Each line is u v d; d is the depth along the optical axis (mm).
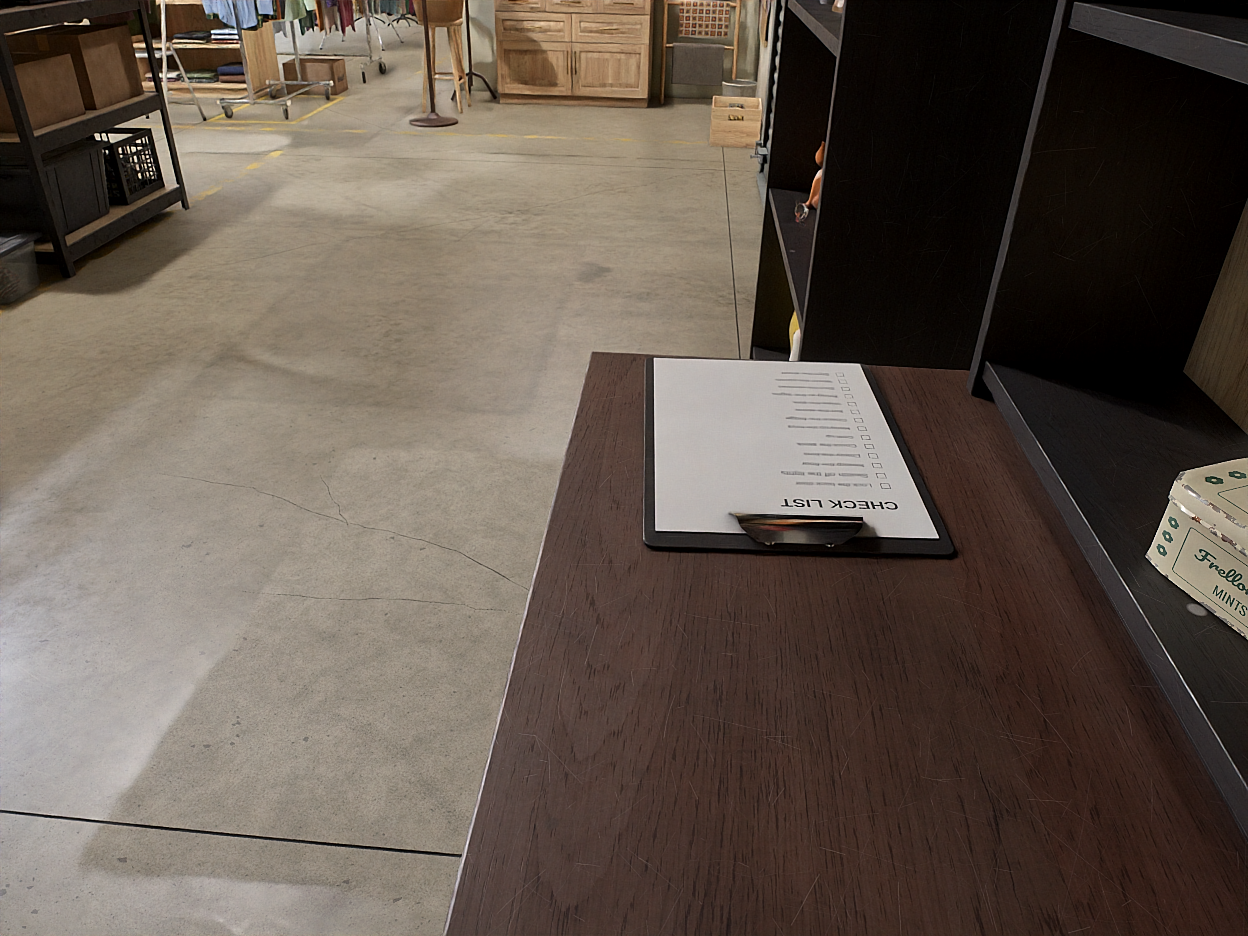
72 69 3579
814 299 1154
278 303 3367
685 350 3077
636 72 6691
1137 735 503
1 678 1715
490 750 487
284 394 2744
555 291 3524
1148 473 672
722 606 592
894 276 1129
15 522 2151
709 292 3550
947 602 600
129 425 2564
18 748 1573
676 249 3992
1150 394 786
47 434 2511
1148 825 452
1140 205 754
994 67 991
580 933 400
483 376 2876
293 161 5245
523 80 6777
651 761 483
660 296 3501
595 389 854
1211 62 488
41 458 2402
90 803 1481
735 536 653
